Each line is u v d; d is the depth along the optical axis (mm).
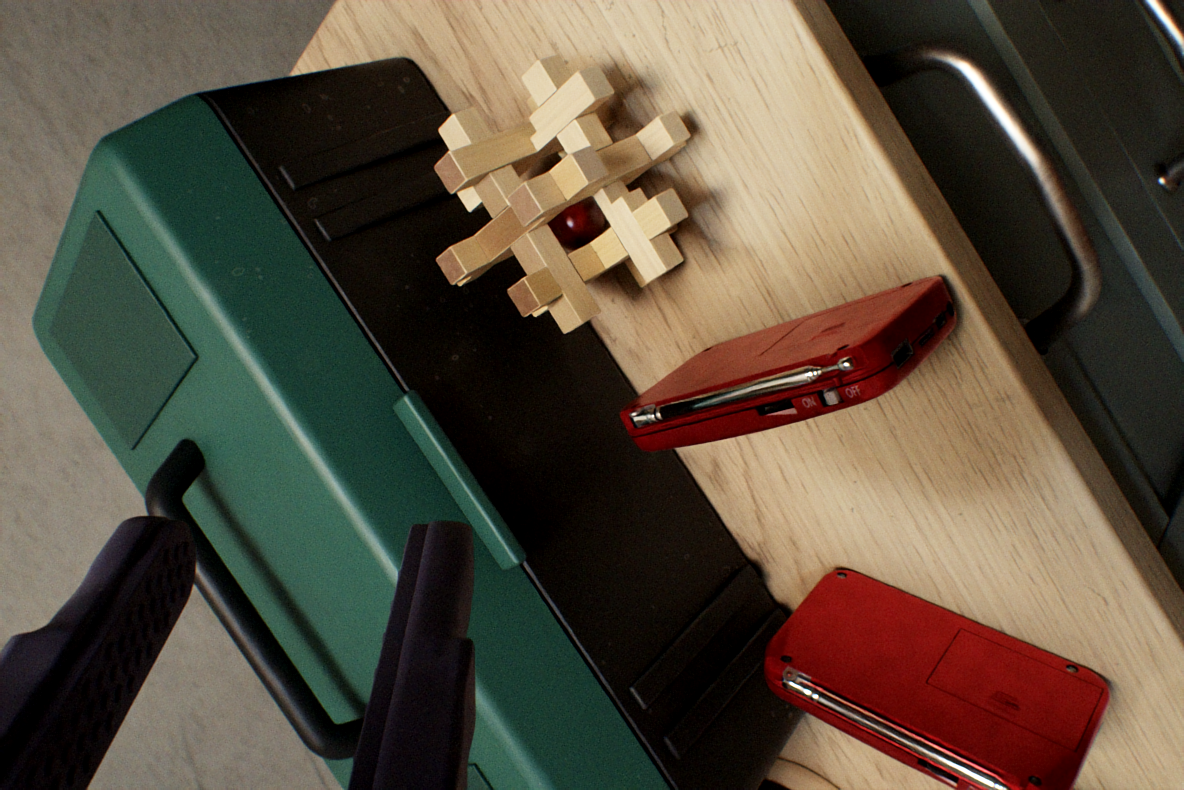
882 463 411
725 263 416
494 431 419
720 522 482
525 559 404
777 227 393
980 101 378
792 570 469
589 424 453
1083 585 379
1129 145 560
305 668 470
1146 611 367
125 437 478
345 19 494
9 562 560
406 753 134
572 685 397
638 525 447
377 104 448
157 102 706
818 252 387
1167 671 373
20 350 600
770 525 466
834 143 363
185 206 378
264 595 462
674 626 438
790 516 455
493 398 425
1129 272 521
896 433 401
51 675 145
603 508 439
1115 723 397
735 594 459
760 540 474
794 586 473
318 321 390
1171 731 383
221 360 386
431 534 181
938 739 366
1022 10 531
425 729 138
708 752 423
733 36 369
